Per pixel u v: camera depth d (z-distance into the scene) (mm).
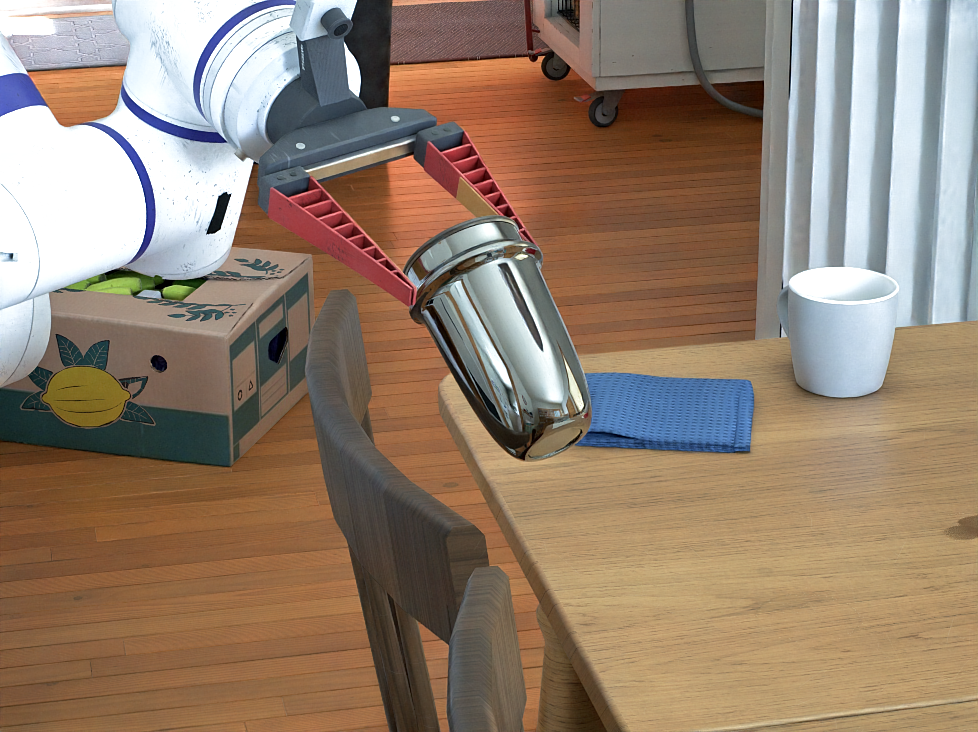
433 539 1298
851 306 1769
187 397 3549
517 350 1336
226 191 1594
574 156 5175
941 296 3474
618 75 5302
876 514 1605
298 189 1421
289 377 3764
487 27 6332
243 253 3822
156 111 1548
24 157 1488
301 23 1428
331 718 2851
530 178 5018
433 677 2946
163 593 3175
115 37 6302
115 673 2964
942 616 1461
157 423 3581
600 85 5310
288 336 3740
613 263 4474
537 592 1533
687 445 1711
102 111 5589
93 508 3439
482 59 6039
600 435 1727
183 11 1505
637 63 5301
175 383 3547
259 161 1429
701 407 1772
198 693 2913
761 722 1341
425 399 3829
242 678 2949
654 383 1824
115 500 3465
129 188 1525
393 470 1355
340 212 1399
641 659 1413
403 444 3653
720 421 1746
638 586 1506
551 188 4946
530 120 5465
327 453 1450
